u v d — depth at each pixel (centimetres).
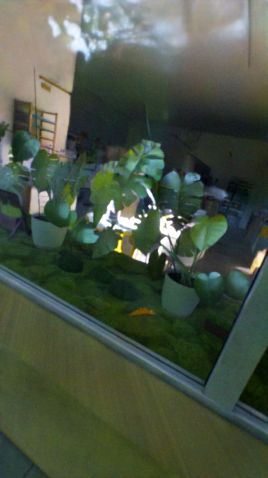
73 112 800.3
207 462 70.8
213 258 485.0
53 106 330.1
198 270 397.8
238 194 1320.4
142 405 82.8
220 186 1012.0
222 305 160.7
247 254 589.0
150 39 399.0
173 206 128.6
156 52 437.4
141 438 72.6
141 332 113.9
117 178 125.3
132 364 98.7
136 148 124.2
